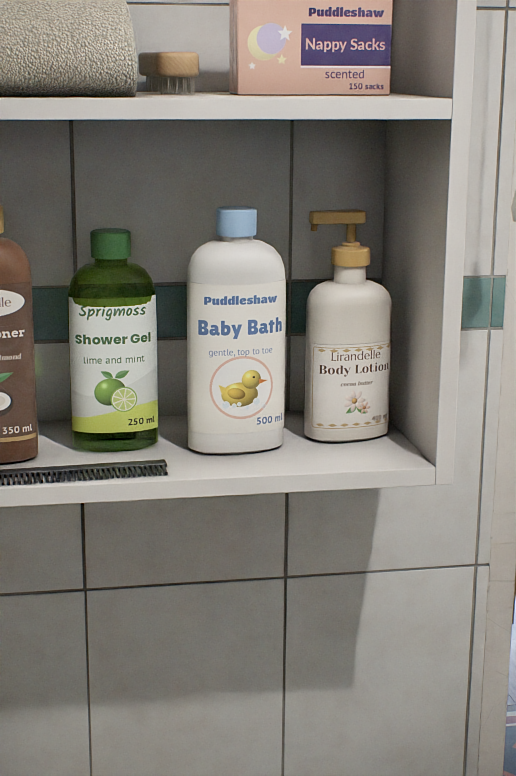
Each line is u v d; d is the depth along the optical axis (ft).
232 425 3.495
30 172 3.665
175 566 4.054
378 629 4.236
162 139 3.705
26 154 3.650
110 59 3.014
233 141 3.741
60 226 3.719
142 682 4.138
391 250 3.801
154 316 3.498
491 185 3.910
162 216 3.762
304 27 3.329
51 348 3.808
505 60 3.819
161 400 3.906
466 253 3.952
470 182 3.896
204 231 3.795
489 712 4.391
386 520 4.139
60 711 4.115
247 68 3.331
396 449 3.595
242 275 3.380
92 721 4.143
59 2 3.040
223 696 4.201
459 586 4.246
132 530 3.998
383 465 3.451
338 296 3.518
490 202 3.923
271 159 3.774
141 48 3.629
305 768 4.324
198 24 3.639
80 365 3.479
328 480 3.393
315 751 4.314
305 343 3.655
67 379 3.840
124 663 4.110
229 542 4.064
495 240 3.959
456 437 4.106
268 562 4.105
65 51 2.993
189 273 3.426
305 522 4.092
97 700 4.127
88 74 3.024
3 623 4.004
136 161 3.708
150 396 3.538
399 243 3.713
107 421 3.515
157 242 3.779
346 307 3.525
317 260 3.877
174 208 3.762
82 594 4.024
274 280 3.433
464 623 4.285
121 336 3.460
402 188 3.661
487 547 4.226
